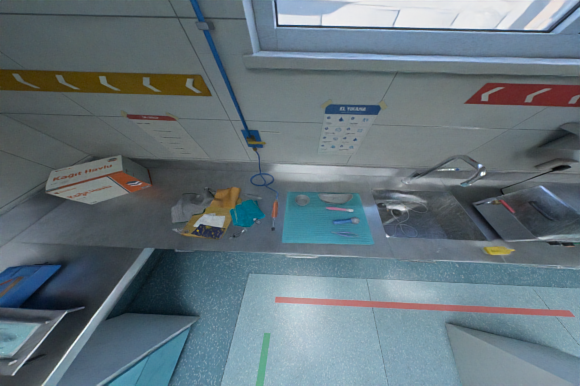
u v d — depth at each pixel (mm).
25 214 665
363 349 988
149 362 698
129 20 340
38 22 349
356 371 925
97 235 655
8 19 346
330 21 395
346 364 943
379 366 940
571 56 419
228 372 915
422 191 866
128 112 576
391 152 735
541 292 1214
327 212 743
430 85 442
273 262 1334
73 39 376
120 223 695
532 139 620
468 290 1215
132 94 507
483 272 1305
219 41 368
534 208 555
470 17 378
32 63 430
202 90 483
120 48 389
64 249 614
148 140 724
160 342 773
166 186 851
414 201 1017
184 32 355
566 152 685
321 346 994
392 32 388
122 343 752
